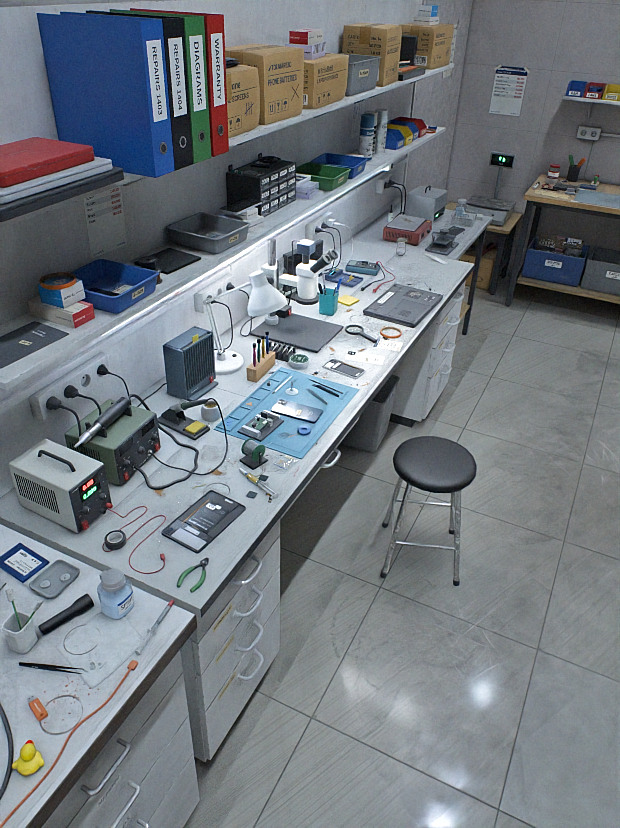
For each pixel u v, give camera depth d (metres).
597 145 4.462
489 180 4.891
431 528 2.816
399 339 2.582
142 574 1.557
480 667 2.261
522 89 4.495
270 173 2.303
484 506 2.942
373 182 3.556
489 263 4.832
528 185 4.786
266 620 1.994
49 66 1.506
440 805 1.884
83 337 1.564
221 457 1.934
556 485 3.078
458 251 3.411
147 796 1.479
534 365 4.014
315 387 2.264
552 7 4.196
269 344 2.478
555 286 4.558
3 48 1.413
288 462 1.923
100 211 1.803
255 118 1.999
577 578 2.607
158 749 1.463
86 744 1.116
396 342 2.560
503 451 3.284
